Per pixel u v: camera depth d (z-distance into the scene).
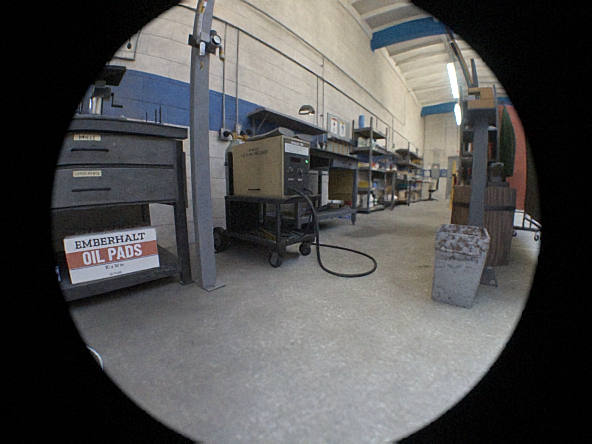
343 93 3.742
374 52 4.696
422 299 0.975
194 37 0.890
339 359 0.633
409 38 4.058
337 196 3.268
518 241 1.953
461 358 0.586
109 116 0.809
